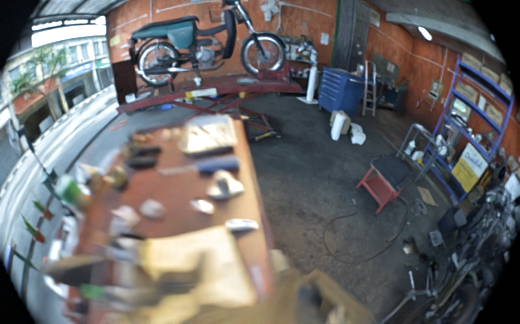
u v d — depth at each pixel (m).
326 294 0.064
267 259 0.191
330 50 2.965
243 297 0.145
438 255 0.572
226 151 0.371
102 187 0.259
